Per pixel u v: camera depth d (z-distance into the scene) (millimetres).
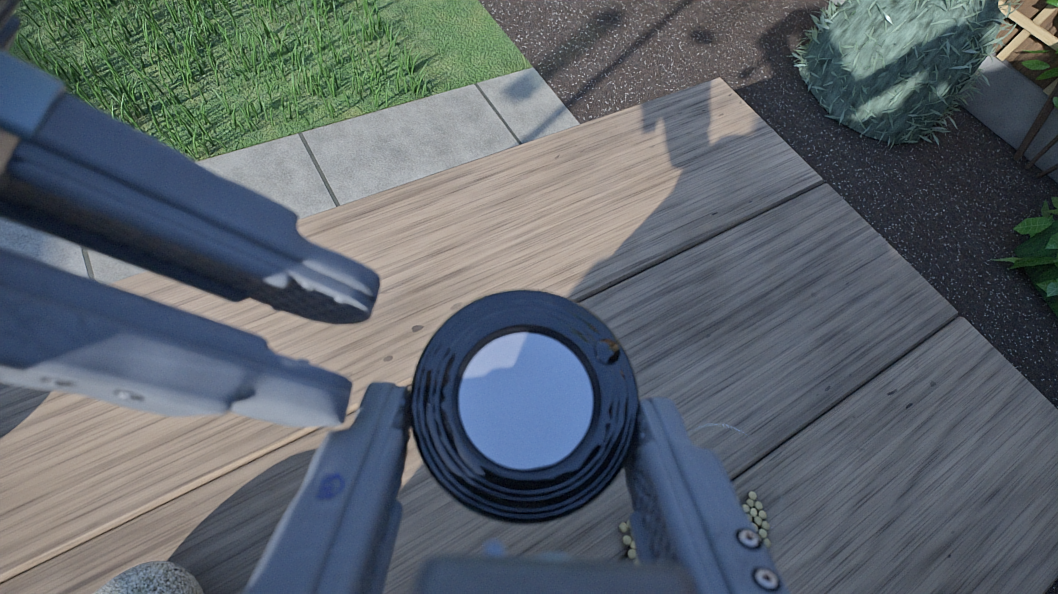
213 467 301
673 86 1509
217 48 1331
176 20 1361
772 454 352
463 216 412
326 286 124
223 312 347
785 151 501
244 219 112
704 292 408
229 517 290
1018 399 398
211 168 1152
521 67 1460
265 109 1253
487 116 1347
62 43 1269
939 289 1267
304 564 93
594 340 153
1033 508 357
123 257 115
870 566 323
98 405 309
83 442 298
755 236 443
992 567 333
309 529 100
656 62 1554
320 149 1220
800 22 1768
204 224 107
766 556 103
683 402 360
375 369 342
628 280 404
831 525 332
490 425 144
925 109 1409
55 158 91
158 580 237
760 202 464
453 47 1462
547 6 1617
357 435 125
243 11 1413
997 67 1544
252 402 111
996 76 1553
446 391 144
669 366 372
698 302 402
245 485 298
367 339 351
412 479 312
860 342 404
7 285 83
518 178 439
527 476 139
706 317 397
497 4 1587
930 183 1454
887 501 345
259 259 114
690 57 1588
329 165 1201
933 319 425
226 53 1244
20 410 302
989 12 1275
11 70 87
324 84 1320
